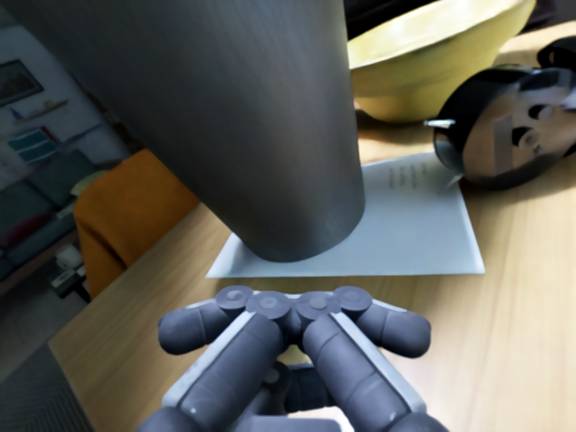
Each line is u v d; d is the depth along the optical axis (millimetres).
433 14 514
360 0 1486
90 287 806
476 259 224
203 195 259
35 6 160
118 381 272
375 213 316
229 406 71
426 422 63
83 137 4696
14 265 2260
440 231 260
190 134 205
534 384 153
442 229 261
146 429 62
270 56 186
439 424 63
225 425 69
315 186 250
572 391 145
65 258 1401
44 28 171
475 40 313
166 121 200
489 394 157
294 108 210
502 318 184
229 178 231
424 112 415
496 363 167
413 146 398
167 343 95
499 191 270
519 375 158
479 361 171
